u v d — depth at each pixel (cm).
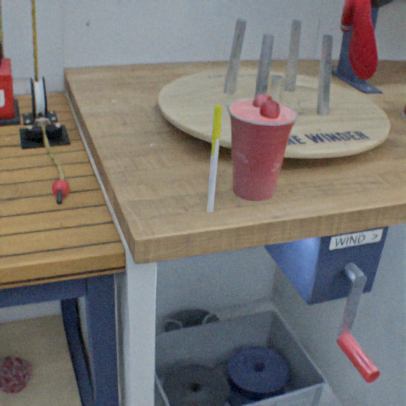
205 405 133.5
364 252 82.7
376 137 89.5
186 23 130.0
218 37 134.5
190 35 131.9
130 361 82.6
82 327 152.8
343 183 83.4
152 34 128.6
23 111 114.0
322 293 84.1
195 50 134.3
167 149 89.6
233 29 134.7
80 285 78.1
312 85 111.3
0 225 76.3
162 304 171.9
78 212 80.8
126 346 83.1
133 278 74.9
